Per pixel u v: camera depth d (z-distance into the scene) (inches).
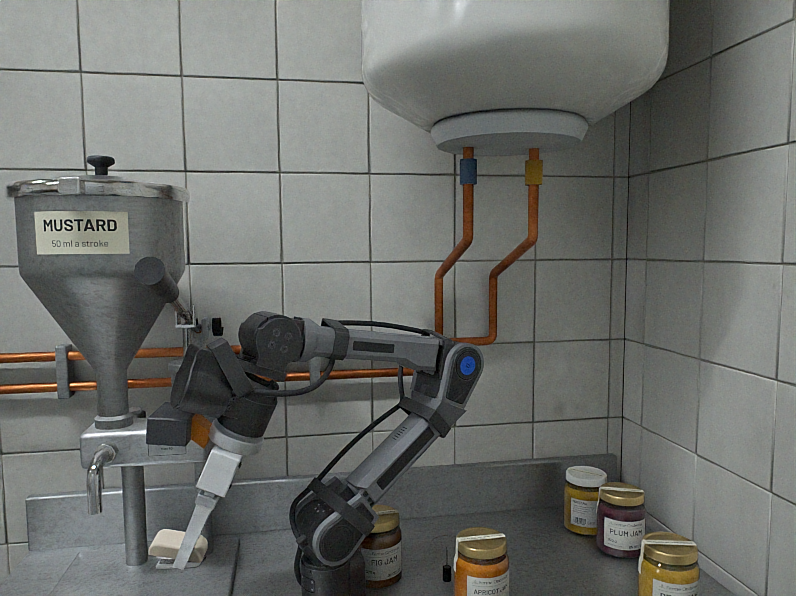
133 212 28.95
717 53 35.23
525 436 44.98
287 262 41.02
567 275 44.42
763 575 32.51
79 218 27.88
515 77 27.33
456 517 43.25
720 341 35.37
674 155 39.20
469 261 43.19
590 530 40.12
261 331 27.24
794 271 30.05
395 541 34.43
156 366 40.04
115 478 40.21
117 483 40.26
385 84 30.65
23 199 28.38
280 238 40.71
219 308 40.40
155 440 27.24
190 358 26.81
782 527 31.17
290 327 27.94
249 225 40.26
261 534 40.93
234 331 40.69
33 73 37.28
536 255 43.90
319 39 39.99
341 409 42.41
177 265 31.55
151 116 38.64
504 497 44.16
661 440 41.32
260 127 39.84
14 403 38.74
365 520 30.37
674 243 39.41
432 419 32.55
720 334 35.35
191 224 39.63
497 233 43.23
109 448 30.98
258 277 40.65
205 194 39.62
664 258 40.50
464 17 25.96
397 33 28.08
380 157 41.34
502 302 43.74
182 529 40.39
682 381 38.92
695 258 37.39
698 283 37.18
